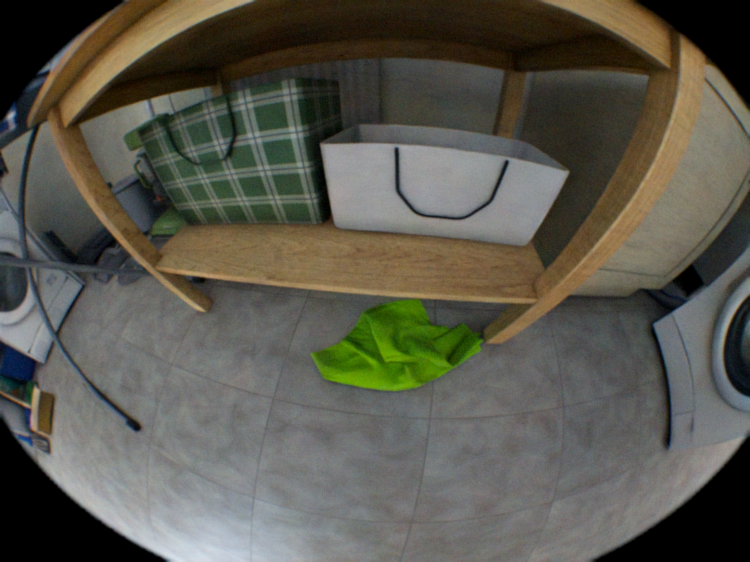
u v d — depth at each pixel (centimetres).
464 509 20.0
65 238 61.7
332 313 58.2
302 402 41.1
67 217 60.0
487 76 44.3
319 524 17.0
